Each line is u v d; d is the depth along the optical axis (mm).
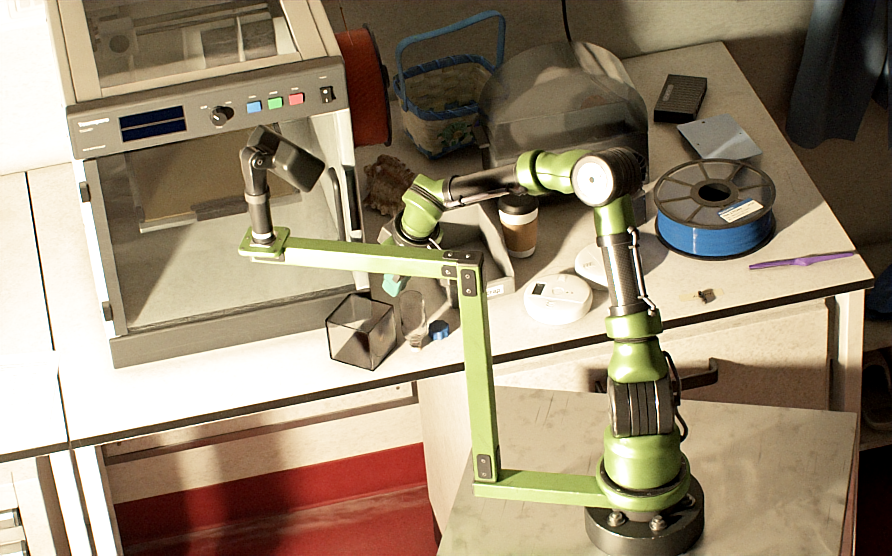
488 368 3308
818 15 4420
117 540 4659
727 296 3869
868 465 4876
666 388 3300
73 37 3732
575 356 3911
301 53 3636
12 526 3825
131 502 4806
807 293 3866
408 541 4805
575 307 3836
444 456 4395
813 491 3487
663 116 4286
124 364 3814
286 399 3753
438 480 4551
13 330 3944
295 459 4840
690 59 4459
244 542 4838
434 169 4229
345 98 3634
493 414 3363
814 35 4449
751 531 3429
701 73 4417
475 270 3209
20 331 3940
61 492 3795
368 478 4904
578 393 3711
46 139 4310
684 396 3995
